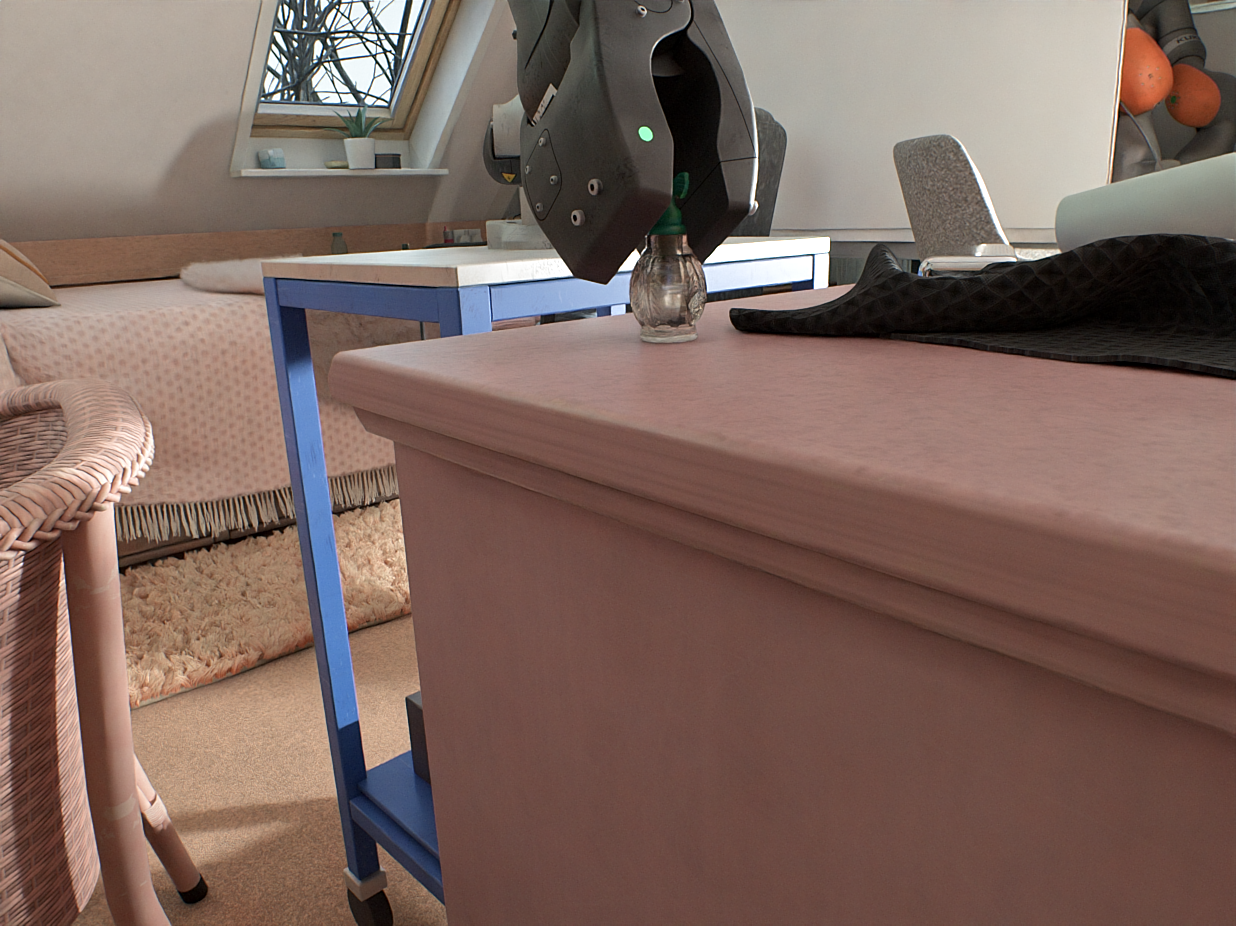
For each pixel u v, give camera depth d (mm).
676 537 241
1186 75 2757
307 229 3718
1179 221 725
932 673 201
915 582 179
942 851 209
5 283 2156
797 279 893
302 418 874
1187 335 325
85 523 593
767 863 258
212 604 1942
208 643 1761
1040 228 2065
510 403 277
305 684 1646
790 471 197
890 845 221
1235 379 259
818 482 191
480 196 4107
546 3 371
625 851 315
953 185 1488
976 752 196
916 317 346
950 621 182
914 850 215
